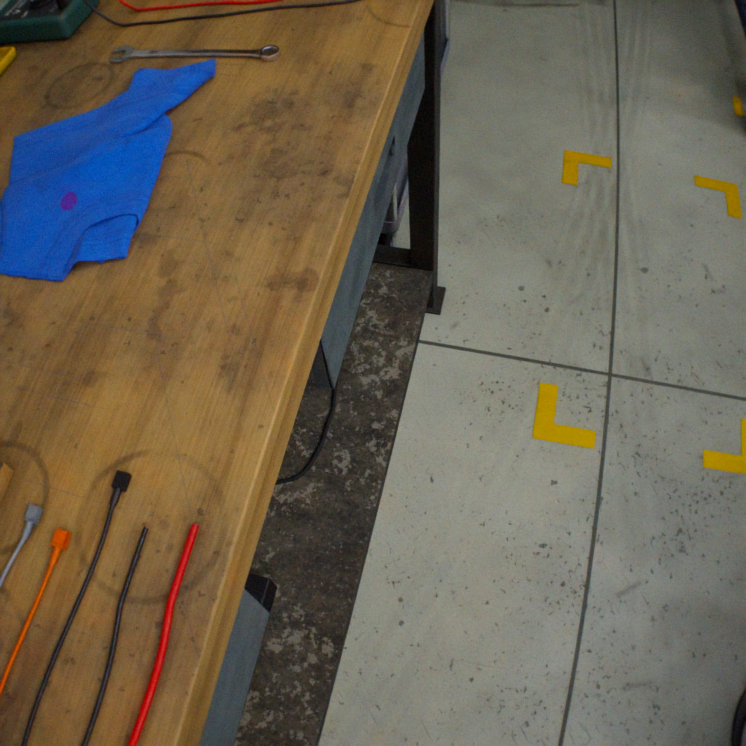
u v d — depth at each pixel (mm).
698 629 1193
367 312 1423
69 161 601
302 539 1198
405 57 676
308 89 633
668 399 1439
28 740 361
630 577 1258
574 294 1586
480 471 1389
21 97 677
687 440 1389
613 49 2062
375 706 1174
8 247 557
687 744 1086
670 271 1605
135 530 430
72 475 451
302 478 1255
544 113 1904
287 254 533
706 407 1423
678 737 1095
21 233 560
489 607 1253
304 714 1048
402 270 1470
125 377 487
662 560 1269
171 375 486
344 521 1210
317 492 1240
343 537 1196
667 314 1545
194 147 603
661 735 1101
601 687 1159
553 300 1581
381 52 658
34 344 507
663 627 1203
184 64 672
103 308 519
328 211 552
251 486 442
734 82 1974
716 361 1476
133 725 368
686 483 1342
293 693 1066
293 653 1100
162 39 703
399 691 1186
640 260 1626
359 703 1179
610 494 1345
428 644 1226
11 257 552
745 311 1538
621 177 1766
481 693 1174
